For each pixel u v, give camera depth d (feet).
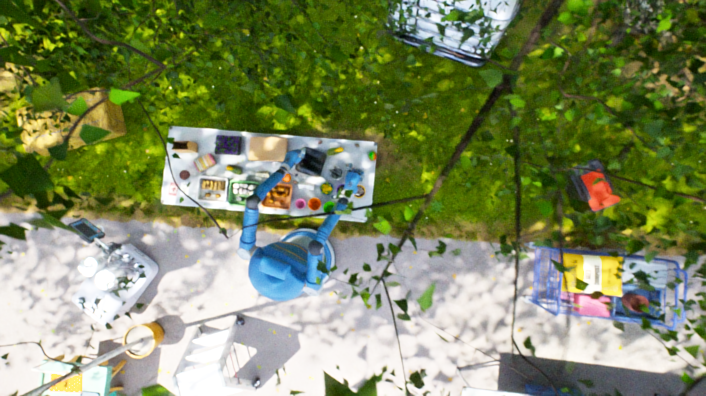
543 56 4.798
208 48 17.267
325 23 16.958
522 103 4.004
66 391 15.473
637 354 15.556
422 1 13.322
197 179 14.684
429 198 5.561
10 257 17.472
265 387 16.475
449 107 16.445
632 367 15.548
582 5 4.042
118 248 15.609
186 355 15.195
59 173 17.485
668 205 15.707
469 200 16.228
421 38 15.557
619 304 13.769
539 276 15.396
